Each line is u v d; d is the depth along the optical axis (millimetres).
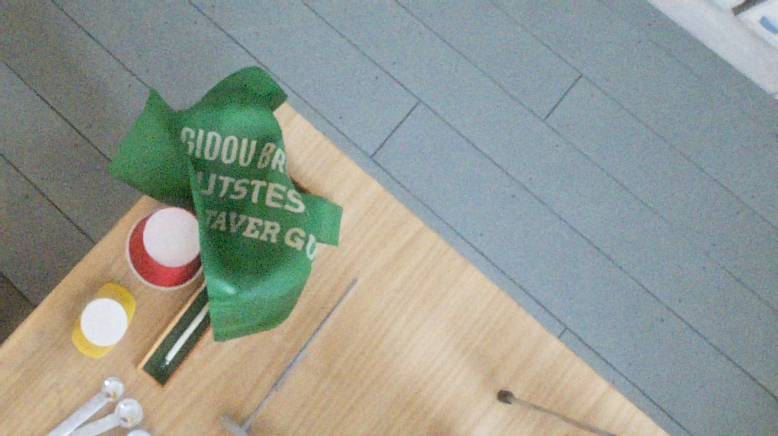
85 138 1824
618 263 1758
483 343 842
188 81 1854
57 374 827
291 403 823
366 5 1911
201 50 1875
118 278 854
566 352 841
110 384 824
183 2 1906
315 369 832
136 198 1781
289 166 889
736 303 1739
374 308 850
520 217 1782
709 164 1821
